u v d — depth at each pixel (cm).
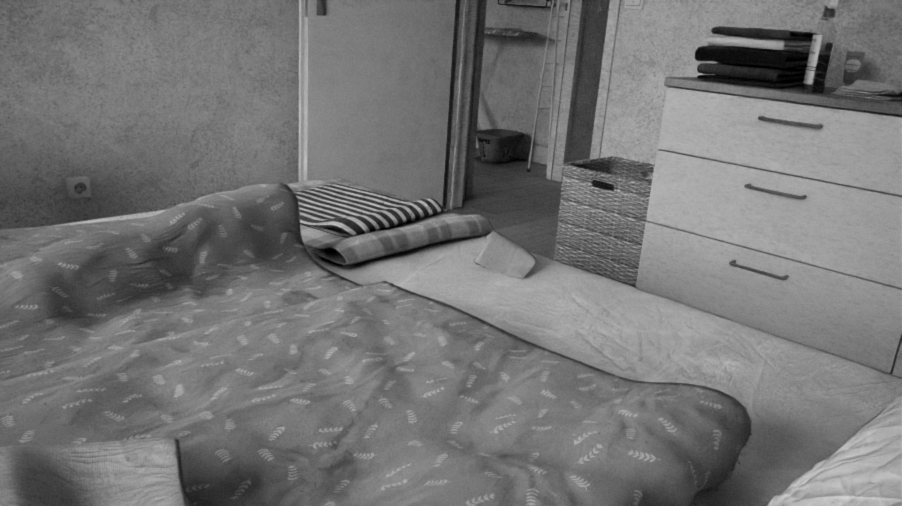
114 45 253.4
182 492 53.9
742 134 216.0
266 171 310.1
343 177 322.3
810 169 204.4
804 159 205.1
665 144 233.8
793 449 83.6
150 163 273.5
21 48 233.7
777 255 216.4
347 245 131.6
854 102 193.2
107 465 55.2
